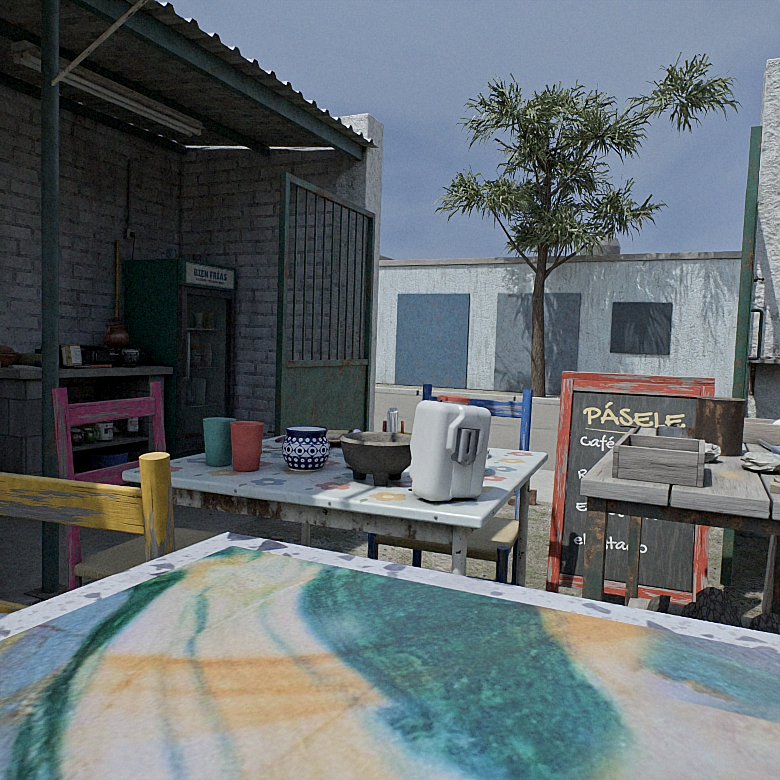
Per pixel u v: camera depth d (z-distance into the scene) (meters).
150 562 0.287
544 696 0.183
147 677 0.186
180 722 0.165
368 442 1.265
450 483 1.166
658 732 0.168
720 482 1.188
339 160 4.663
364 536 3.461
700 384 2.402
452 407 1.159
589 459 2.486
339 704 0.176
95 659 0.196
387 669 0.195
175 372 4.665
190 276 4.665
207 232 5.265
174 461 1.479
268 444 1.766
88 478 1.726
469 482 1.187
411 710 0.174
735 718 0.175
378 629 0.223
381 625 0.226
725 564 2.725
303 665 0.196
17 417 3.690
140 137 4.916
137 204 4.966
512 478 1.415
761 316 2.707
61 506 0.812
